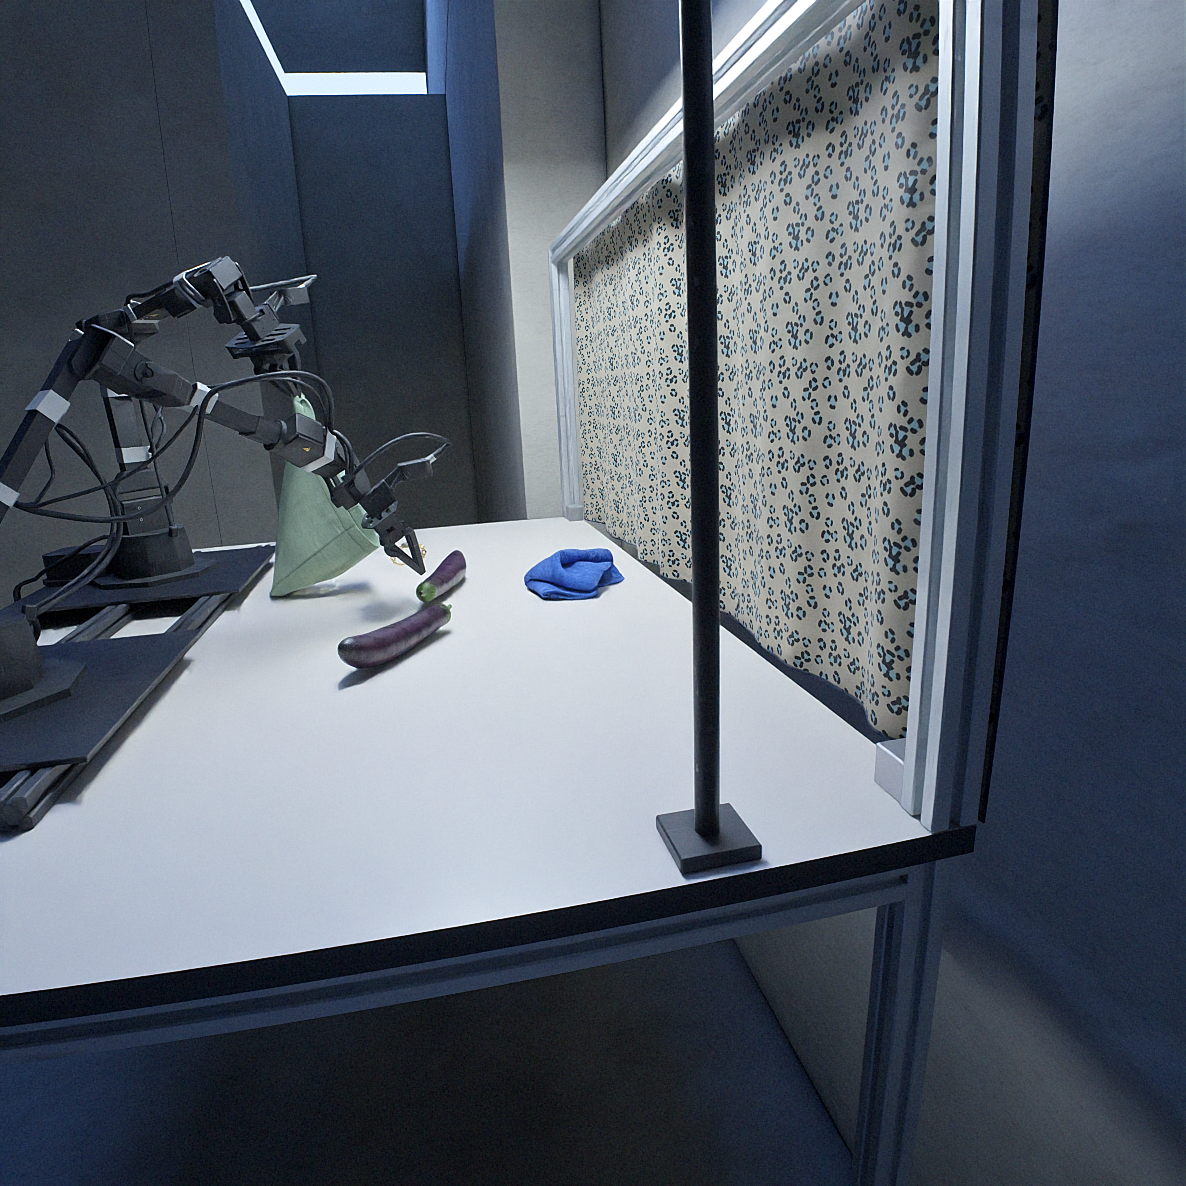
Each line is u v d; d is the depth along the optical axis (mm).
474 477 5915
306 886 510
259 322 1115
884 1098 609
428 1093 1331
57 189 3253
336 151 5169
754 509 924
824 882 521
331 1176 1179
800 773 628
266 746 725
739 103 774
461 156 3971
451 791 628
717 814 526
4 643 748
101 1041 444
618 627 1033
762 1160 1177
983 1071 823
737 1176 1154
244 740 740
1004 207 435
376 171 5251
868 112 615
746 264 869
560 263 1755
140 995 432
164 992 435
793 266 764
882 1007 611
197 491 3692
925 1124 948
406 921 472
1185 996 561
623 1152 1205
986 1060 817
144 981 430
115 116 3229
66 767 664
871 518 689
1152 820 586
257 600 1269
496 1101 1310
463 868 524
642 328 1284
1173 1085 574
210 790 644
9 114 3140
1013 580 494
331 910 485
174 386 864
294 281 1179
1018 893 750
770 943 1451
